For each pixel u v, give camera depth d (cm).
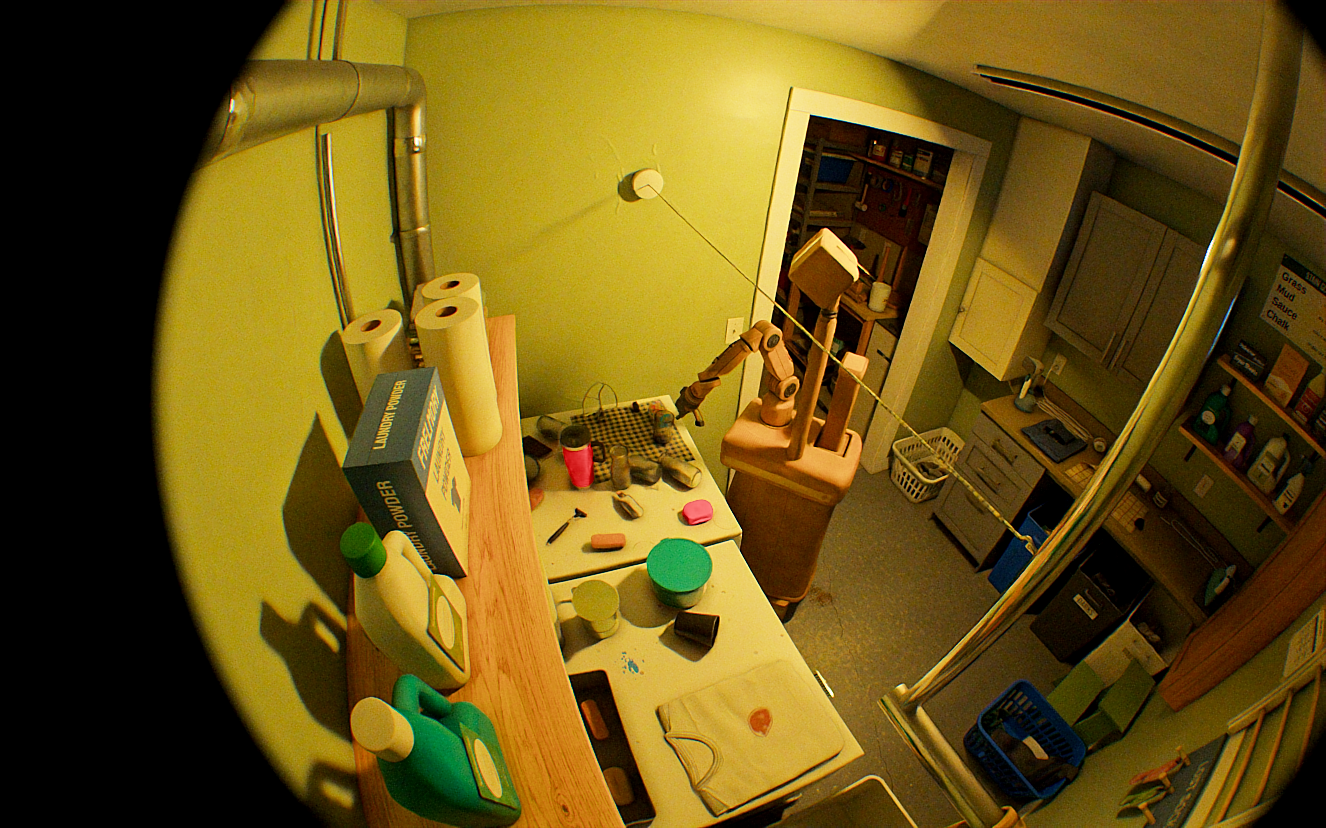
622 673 89.6
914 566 250.4
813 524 171.9
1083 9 40.2
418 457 46.3
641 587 109.9
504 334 112.8
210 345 21.1
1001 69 103.2
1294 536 86.9
